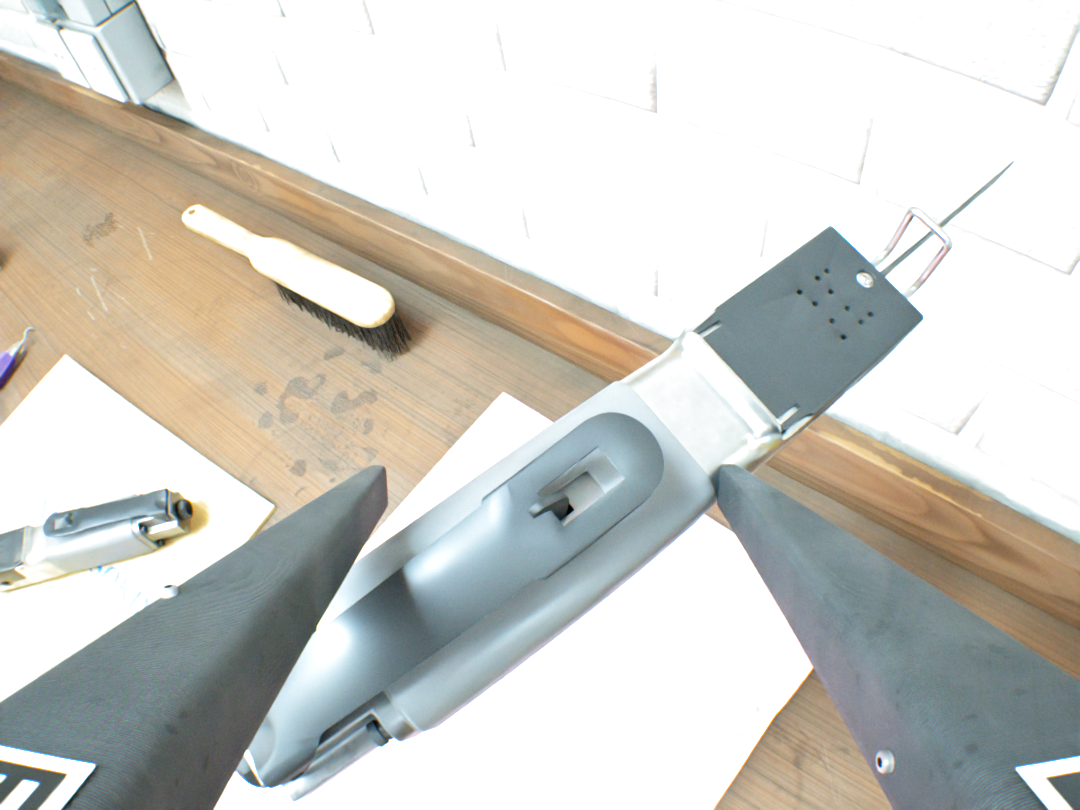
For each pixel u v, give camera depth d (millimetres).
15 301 762
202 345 673
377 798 428
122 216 816
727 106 349
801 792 401
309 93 593
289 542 120
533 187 500
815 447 471
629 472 152
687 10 323
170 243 769
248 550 116
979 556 439
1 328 739
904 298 190
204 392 639
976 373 371
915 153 300
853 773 402
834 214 357
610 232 485
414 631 143
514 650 151
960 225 311
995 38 240
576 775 423
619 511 149
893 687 77
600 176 450
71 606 527
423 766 436
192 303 708
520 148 477
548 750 433
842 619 93
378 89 522
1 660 505
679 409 174
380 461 574
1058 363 328
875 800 390
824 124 321
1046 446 369
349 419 600
